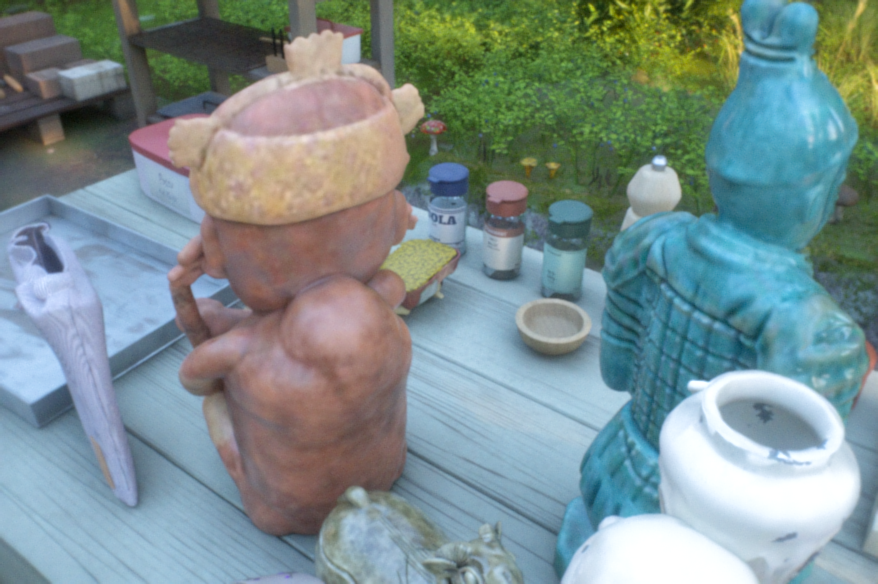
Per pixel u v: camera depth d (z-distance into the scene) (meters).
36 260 0.508
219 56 2.605
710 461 0.237
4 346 0.726
